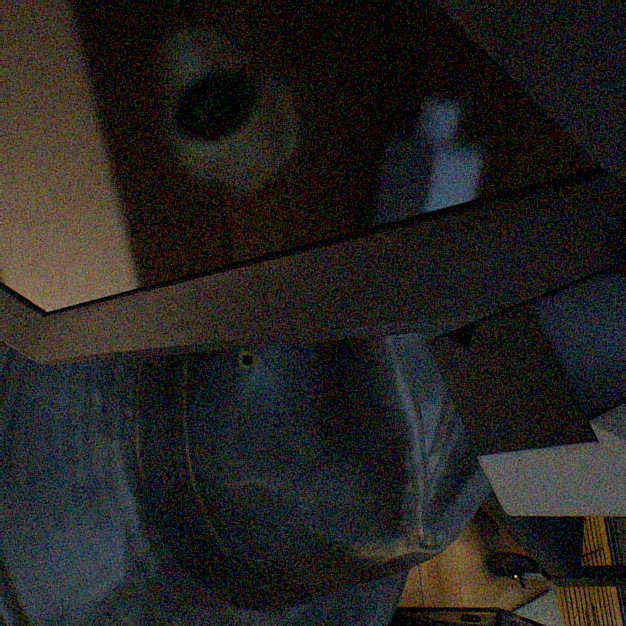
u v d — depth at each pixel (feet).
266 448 1.280
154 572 1.291
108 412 1.322
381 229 0.316
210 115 0.305
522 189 0.259
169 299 0.481
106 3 0.275
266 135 0.299
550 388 0.180
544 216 0.255
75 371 1.319
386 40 0.230
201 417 1.298
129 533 1.277
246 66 0.270
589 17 0.181
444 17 0.214
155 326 0.516
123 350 0.579
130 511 1.289
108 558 1.245
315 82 0.260
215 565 1.310
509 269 0.277
